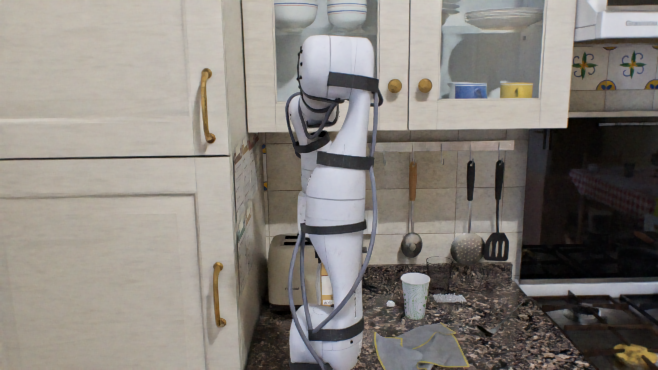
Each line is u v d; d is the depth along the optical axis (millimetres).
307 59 761
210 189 1102
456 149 1636
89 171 1091
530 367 1221
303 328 825
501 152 1682
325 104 939
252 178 1401
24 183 1095
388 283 1720
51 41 1039
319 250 804
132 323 1162
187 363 1184
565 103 1324
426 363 1233
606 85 1645
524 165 1692
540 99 1324
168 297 1151
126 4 1027
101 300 1150
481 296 1610
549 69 1306
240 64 1252
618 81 1642
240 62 1252
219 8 1029
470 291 1648
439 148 1635
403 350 1266
